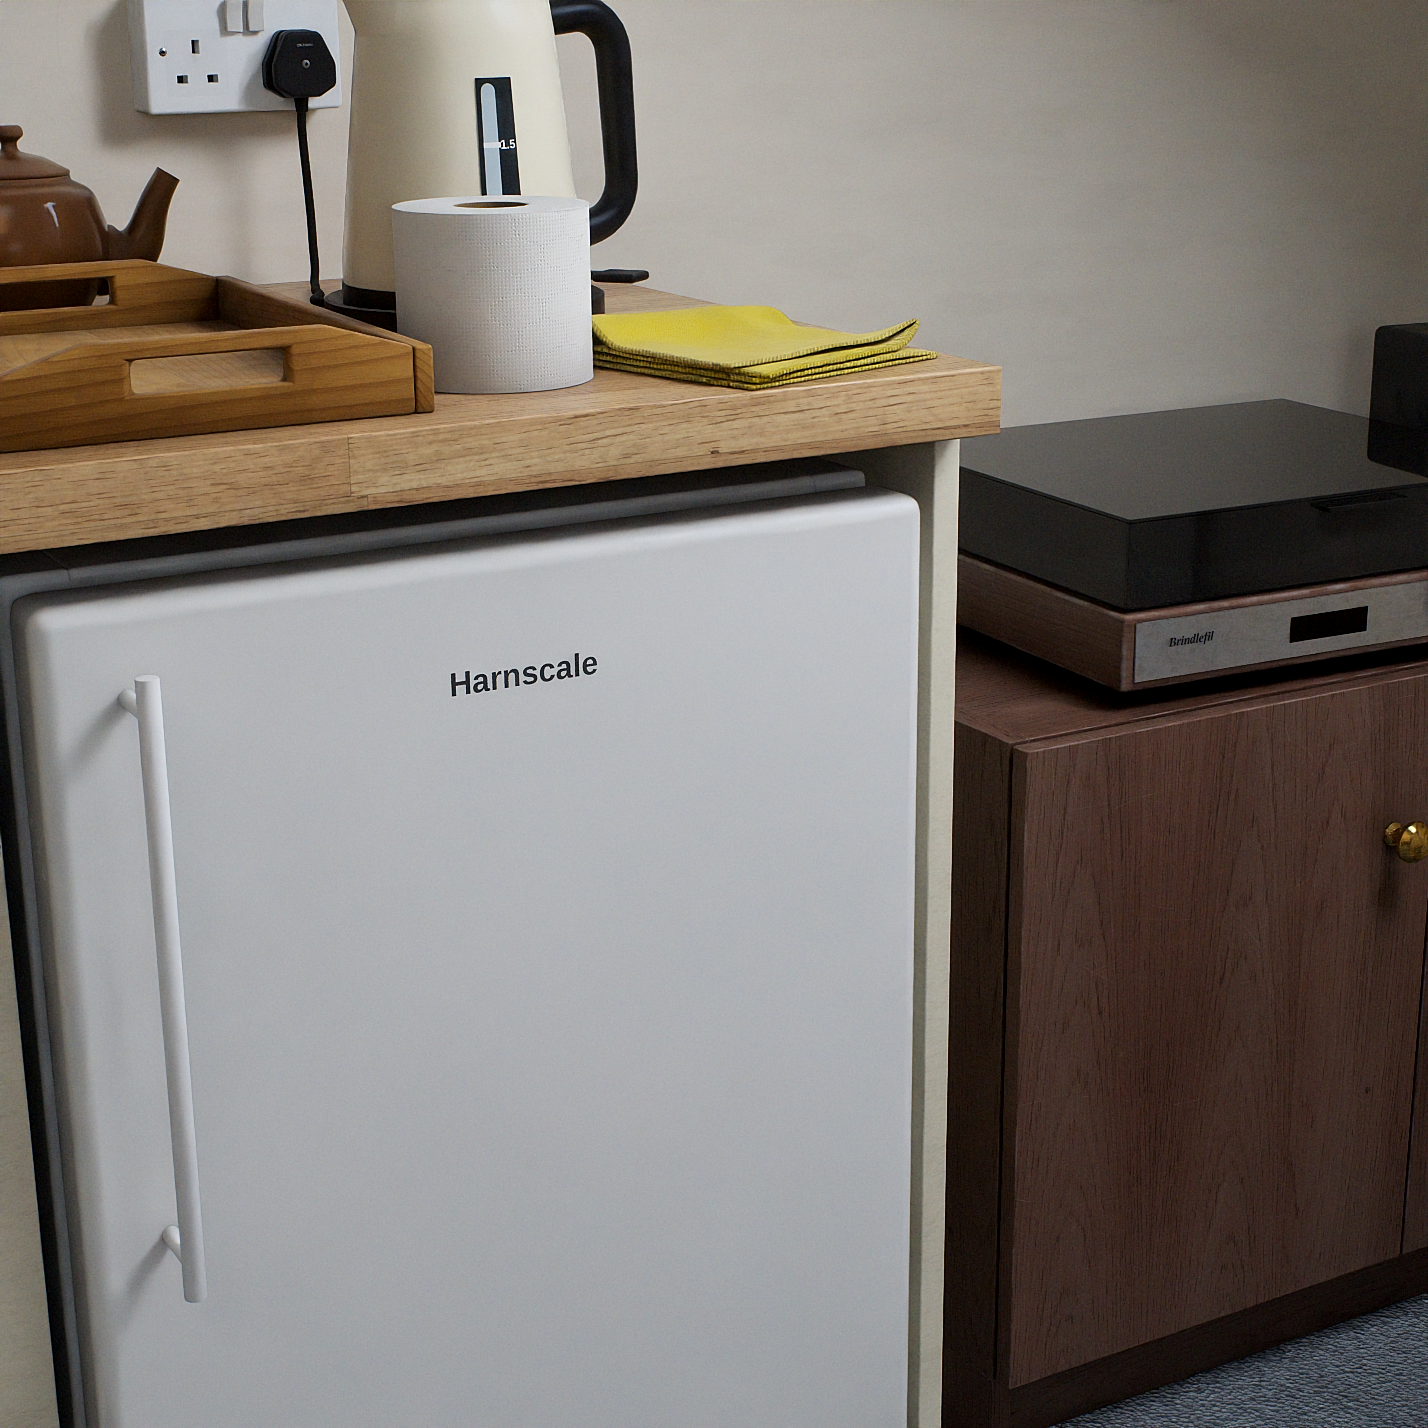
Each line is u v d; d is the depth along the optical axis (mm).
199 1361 1364
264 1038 1334
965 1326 1952
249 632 1272
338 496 1262
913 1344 1670
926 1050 1601
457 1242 1428
